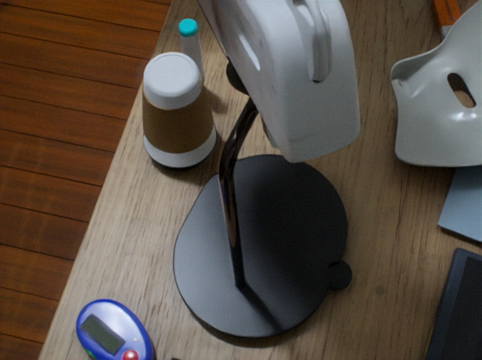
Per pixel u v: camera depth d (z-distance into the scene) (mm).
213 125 620
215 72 679
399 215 603
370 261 583
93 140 1511
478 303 555
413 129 639
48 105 1557
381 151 634
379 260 584
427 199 610
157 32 1650
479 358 535
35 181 1466
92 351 536
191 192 617
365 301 567
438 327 547
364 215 604
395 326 557
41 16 1680
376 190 615
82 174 1472
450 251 586
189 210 609
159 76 547
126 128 650
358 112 299
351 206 608
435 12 701
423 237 593
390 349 548
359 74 675
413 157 610
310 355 547
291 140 295
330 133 300
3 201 1445
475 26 655
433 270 579
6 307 1337
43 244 1398
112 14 1679
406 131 637
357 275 578
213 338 555
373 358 545
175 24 708
